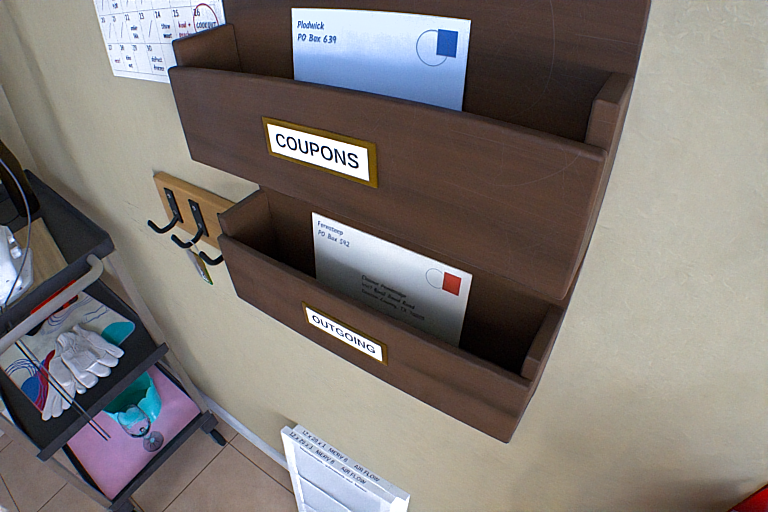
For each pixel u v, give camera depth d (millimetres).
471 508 664
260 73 335
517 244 213
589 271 287
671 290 256
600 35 187
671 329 272
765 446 270
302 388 748
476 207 214
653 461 356
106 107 579
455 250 239
